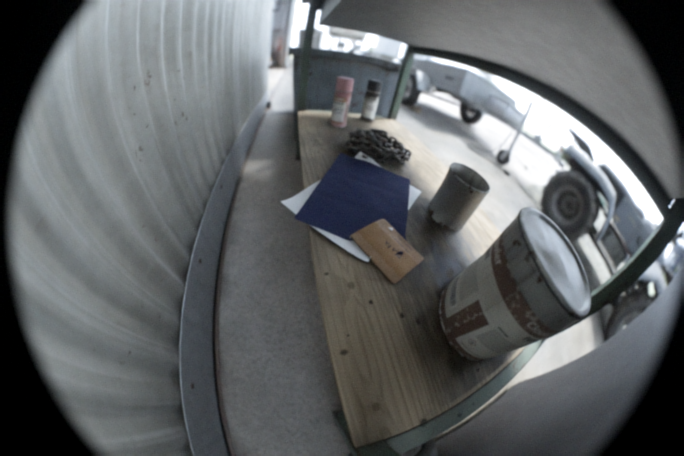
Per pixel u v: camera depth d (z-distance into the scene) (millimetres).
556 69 119
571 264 138
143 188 198
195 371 243
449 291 279
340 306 270
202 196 463
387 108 1036
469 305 215
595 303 144
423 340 248
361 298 284
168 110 234
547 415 98
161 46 138
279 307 505
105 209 115
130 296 145
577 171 793
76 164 56
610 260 492
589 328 471
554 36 57
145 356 133
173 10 109
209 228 478
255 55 846
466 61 420
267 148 1072
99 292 91
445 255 368
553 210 1031
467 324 213
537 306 122
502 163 1772
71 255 53
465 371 212
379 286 303
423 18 231
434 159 683
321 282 292
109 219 123
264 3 654
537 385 228
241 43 553
